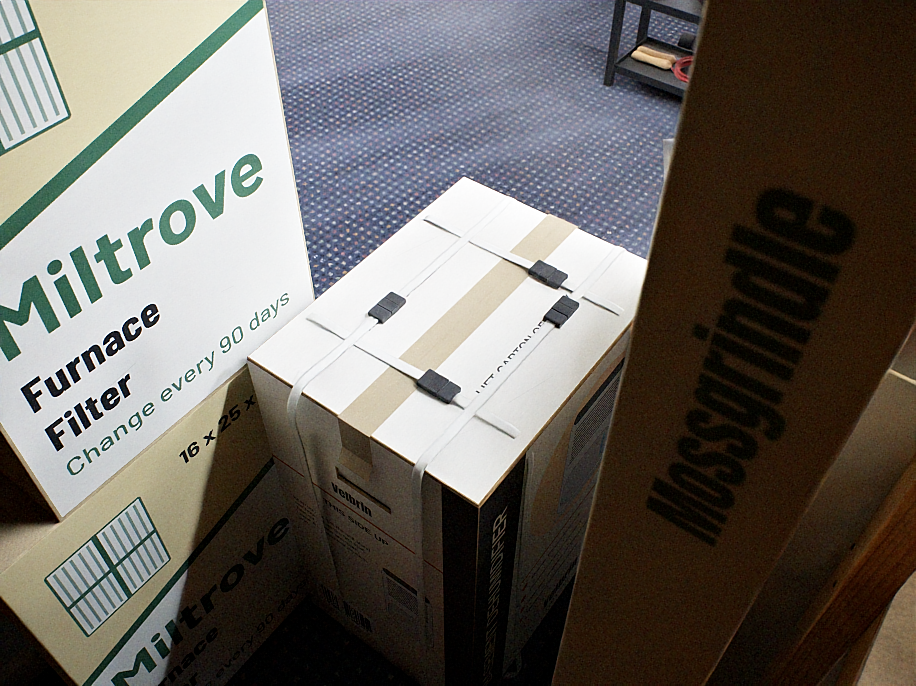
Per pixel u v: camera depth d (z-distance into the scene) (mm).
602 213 2286
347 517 1171
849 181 292
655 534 495
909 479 655
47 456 876
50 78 691
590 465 1272
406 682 1451
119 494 997
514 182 2375
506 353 1054
